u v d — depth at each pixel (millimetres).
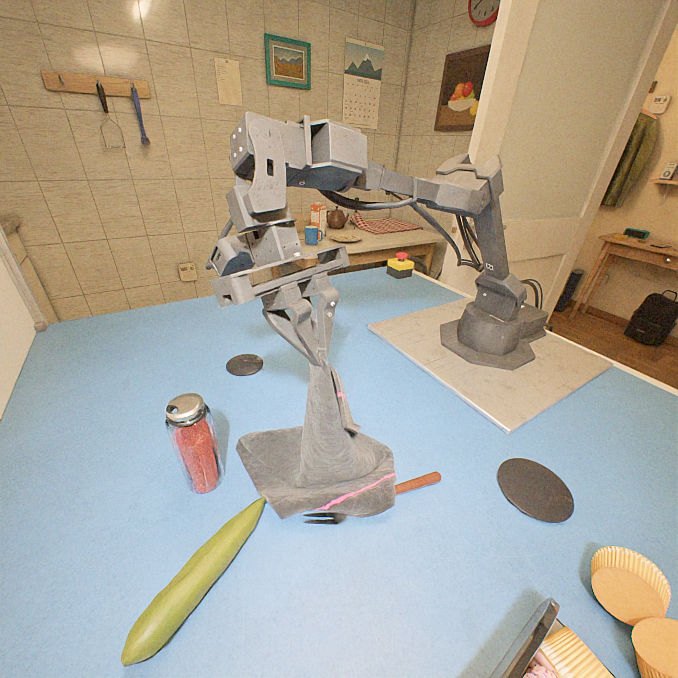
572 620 302
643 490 429
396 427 511
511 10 819
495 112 952
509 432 504
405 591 319
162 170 1720
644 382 648
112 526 358
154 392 554
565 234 1437
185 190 1822
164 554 337
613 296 2775
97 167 1571
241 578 322
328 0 1746
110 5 1339
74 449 444
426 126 2157
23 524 354
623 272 2672
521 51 890
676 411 574
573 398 593
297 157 279
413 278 1121
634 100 1207
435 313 858
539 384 608
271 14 1645
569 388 601
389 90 2177
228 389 571
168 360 637
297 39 1759
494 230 514
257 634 284
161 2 1416
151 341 694
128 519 366
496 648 283
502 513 394
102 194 1632
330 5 1762
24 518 359
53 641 271
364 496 372
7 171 1411
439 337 747
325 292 311
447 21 1844
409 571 334
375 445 447
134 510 375
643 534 377
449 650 281
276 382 594
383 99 2185
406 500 404
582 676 222
